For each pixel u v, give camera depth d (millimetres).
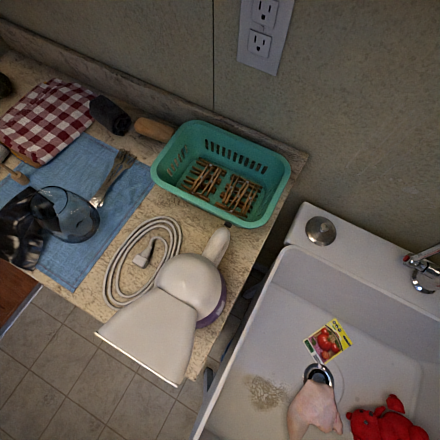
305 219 543
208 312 302
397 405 640
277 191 435
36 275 455
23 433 1084
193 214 507
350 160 442
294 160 488
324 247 520
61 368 1176
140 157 555
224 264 471
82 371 1174
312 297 722
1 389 1141
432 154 359
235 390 686
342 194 528
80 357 1195
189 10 359
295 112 415
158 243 483
